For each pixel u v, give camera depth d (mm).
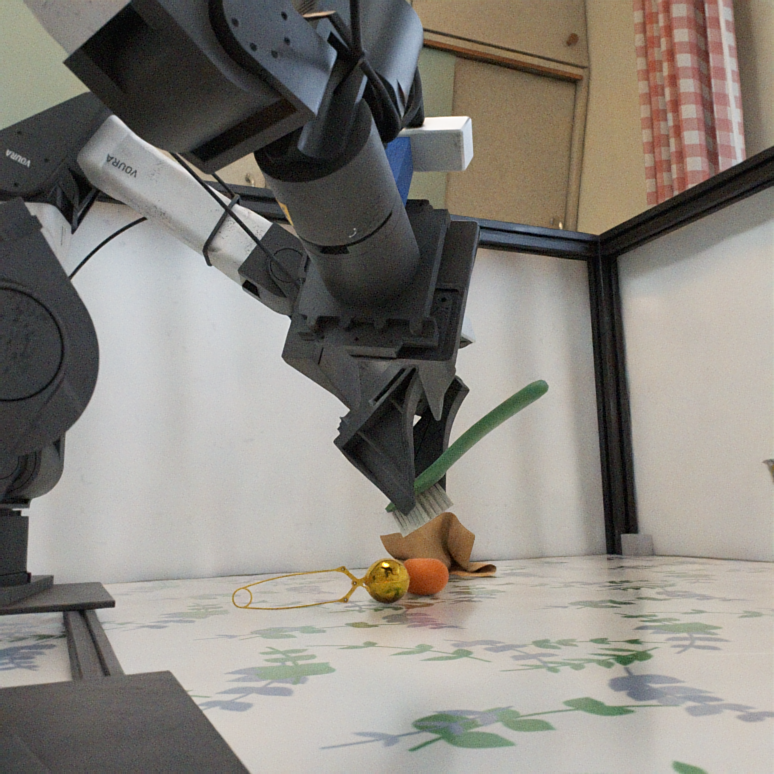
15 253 228
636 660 463
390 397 647
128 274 1161
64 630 645
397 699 384
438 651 508
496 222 1367
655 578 946
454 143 447
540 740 312
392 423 657
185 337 1174
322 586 956
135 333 1154
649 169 1488
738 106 1426
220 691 411
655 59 1489
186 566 1122
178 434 1150
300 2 376
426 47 1833
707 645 504
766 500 1159
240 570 1172
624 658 470
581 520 1400
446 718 348
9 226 227
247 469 1196
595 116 1977
